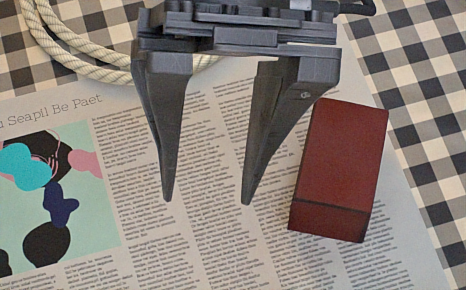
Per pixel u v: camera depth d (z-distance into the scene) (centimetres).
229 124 77.5
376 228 74.1
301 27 51.3
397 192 75.3
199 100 78.3
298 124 77.5
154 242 73.4
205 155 76.4
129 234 73.6
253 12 52.3
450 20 81.7
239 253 73.1
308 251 73.3
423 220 74.4
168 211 74.4
